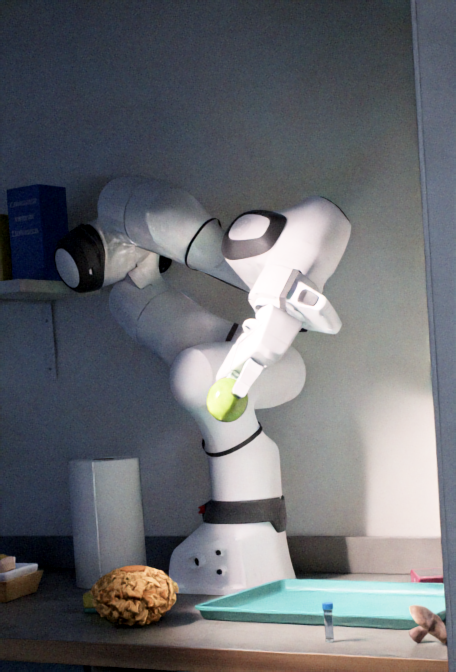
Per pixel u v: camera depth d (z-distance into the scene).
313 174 2.255
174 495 2.437
